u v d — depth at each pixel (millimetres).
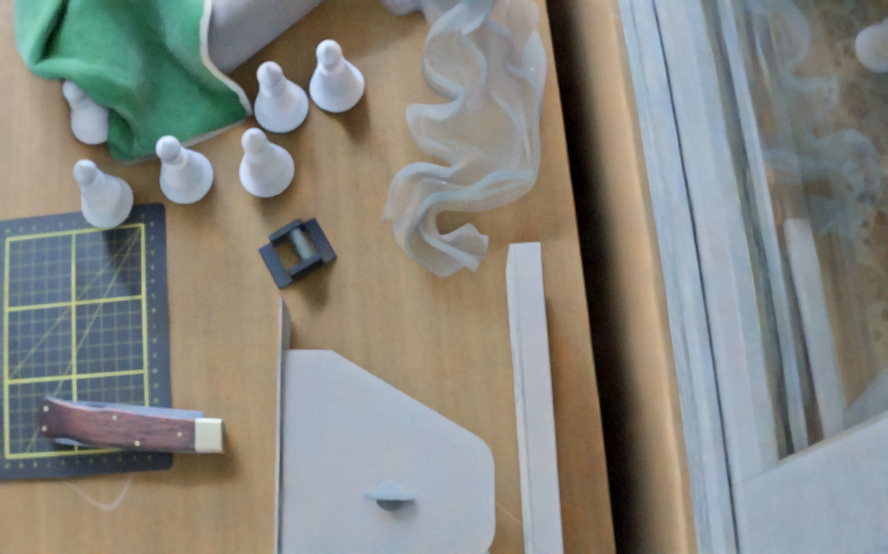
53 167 776
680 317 572
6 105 790
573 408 725
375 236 758
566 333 739
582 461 716
